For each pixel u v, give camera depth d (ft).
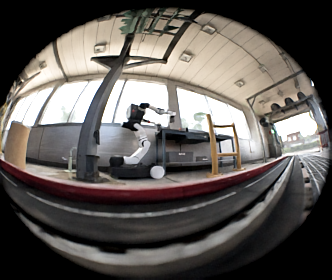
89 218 0.602
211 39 2.856
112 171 3.432
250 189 1.309
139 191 1.218
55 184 0.824
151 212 0.986
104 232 0.444
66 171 3.689
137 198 1.185
